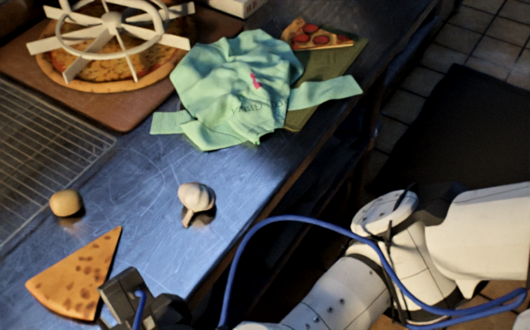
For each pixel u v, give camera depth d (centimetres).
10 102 104.8
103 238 82.3
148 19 114.8
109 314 75.4
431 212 52.2
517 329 33.3
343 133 160.7
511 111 227.0
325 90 104.6
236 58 107.0
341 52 113.6
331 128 101.1
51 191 90.0
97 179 91.7
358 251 57.0
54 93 104.5
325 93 104.0
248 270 130.4
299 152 95.3
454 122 223.0
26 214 87.0
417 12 123.7
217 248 82.3
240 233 84.3
